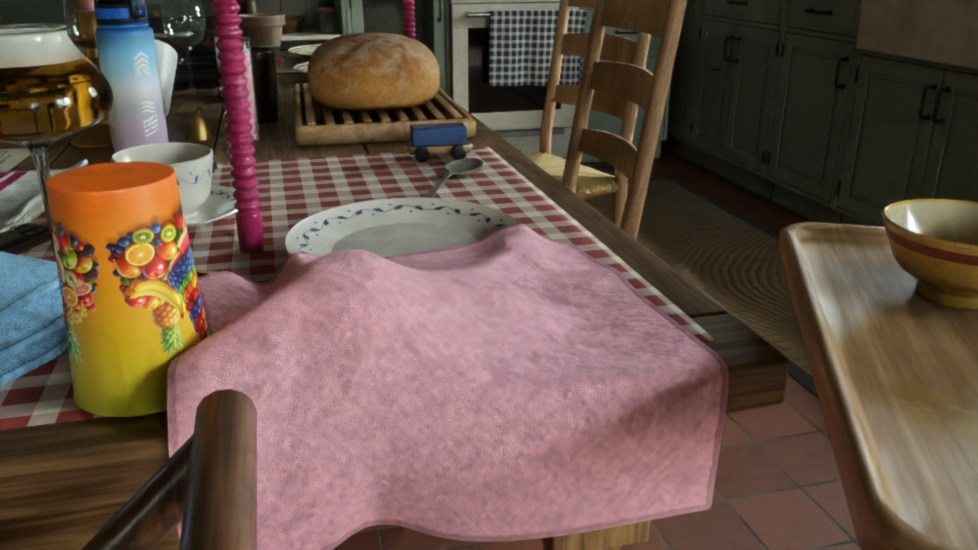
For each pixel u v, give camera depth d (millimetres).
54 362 505
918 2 2441
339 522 465
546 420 473
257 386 439
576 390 476
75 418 445
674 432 502
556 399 473
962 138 2388
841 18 2839
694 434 507
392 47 1116
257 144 1074
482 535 490
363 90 1092
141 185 418
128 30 939
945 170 2461
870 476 348
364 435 449
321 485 449
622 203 2074
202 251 691
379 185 883
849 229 661
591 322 553
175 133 1140
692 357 504
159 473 335
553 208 804
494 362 480
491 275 539
